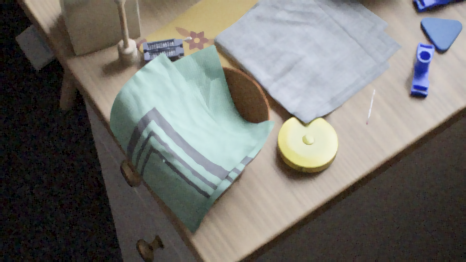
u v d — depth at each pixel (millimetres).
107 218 1791
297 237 1036
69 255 1759
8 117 1902
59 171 1840
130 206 1346
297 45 1068
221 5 1102
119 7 983
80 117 1901
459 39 1077
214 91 999
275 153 1006
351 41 1070
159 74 986
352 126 1022
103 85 1050
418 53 1033
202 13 1097
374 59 1060
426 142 1039
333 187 986
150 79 984
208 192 923
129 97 979
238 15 1095
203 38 1079
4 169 1844
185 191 935
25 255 1756
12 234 1781
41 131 1885
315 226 1046
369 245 1230
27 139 1876
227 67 993
